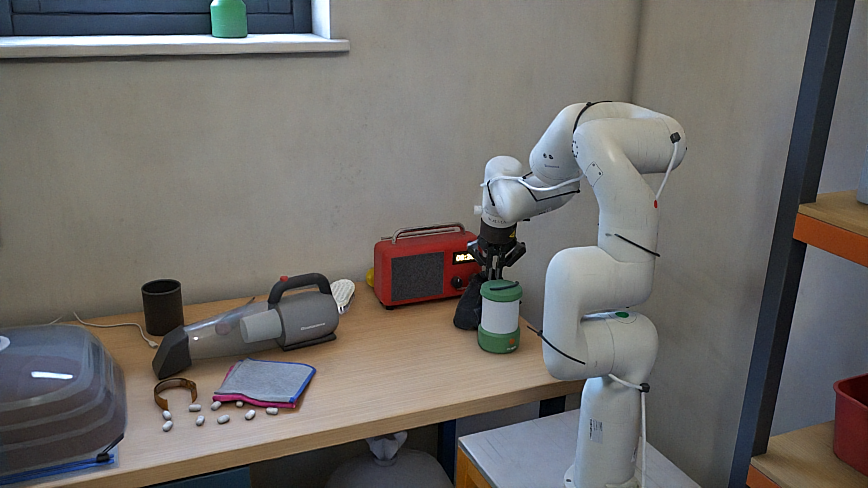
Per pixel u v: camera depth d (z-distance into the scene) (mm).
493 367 1565
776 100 1687
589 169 1096
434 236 1845
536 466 1322
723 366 1930
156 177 1716
